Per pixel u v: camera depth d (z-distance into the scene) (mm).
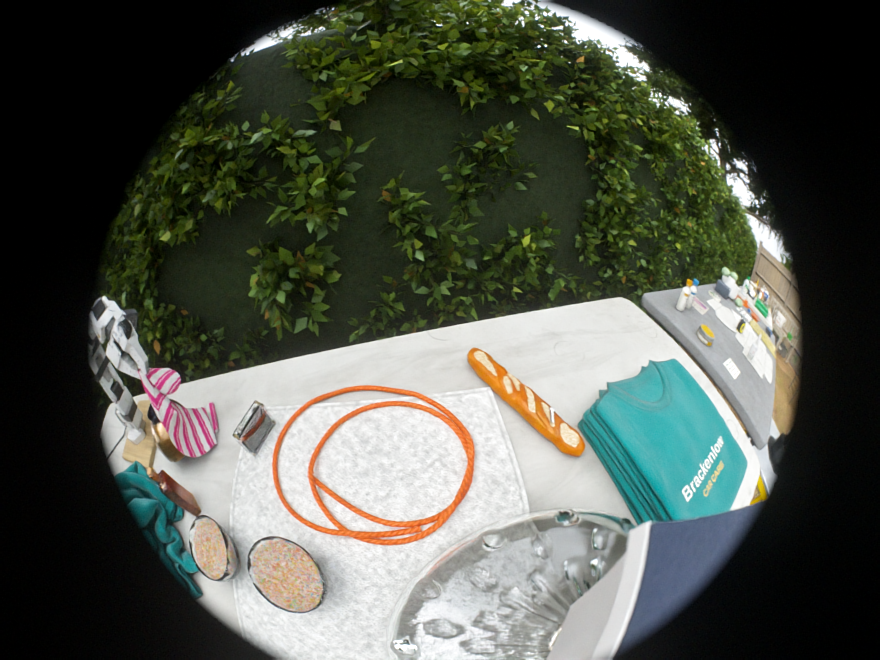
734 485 158
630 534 62
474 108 475
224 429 326
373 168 538
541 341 523
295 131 395
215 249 481
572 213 789
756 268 2470
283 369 444
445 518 258
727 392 408
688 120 416
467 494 293
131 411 197
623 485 267
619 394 346
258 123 329
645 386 363
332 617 145
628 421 305
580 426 362
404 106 448
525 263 865
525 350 501
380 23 236
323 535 234
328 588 178
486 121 525
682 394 333
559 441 332
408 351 492
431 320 888
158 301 440
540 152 619
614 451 289
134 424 200
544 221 759
